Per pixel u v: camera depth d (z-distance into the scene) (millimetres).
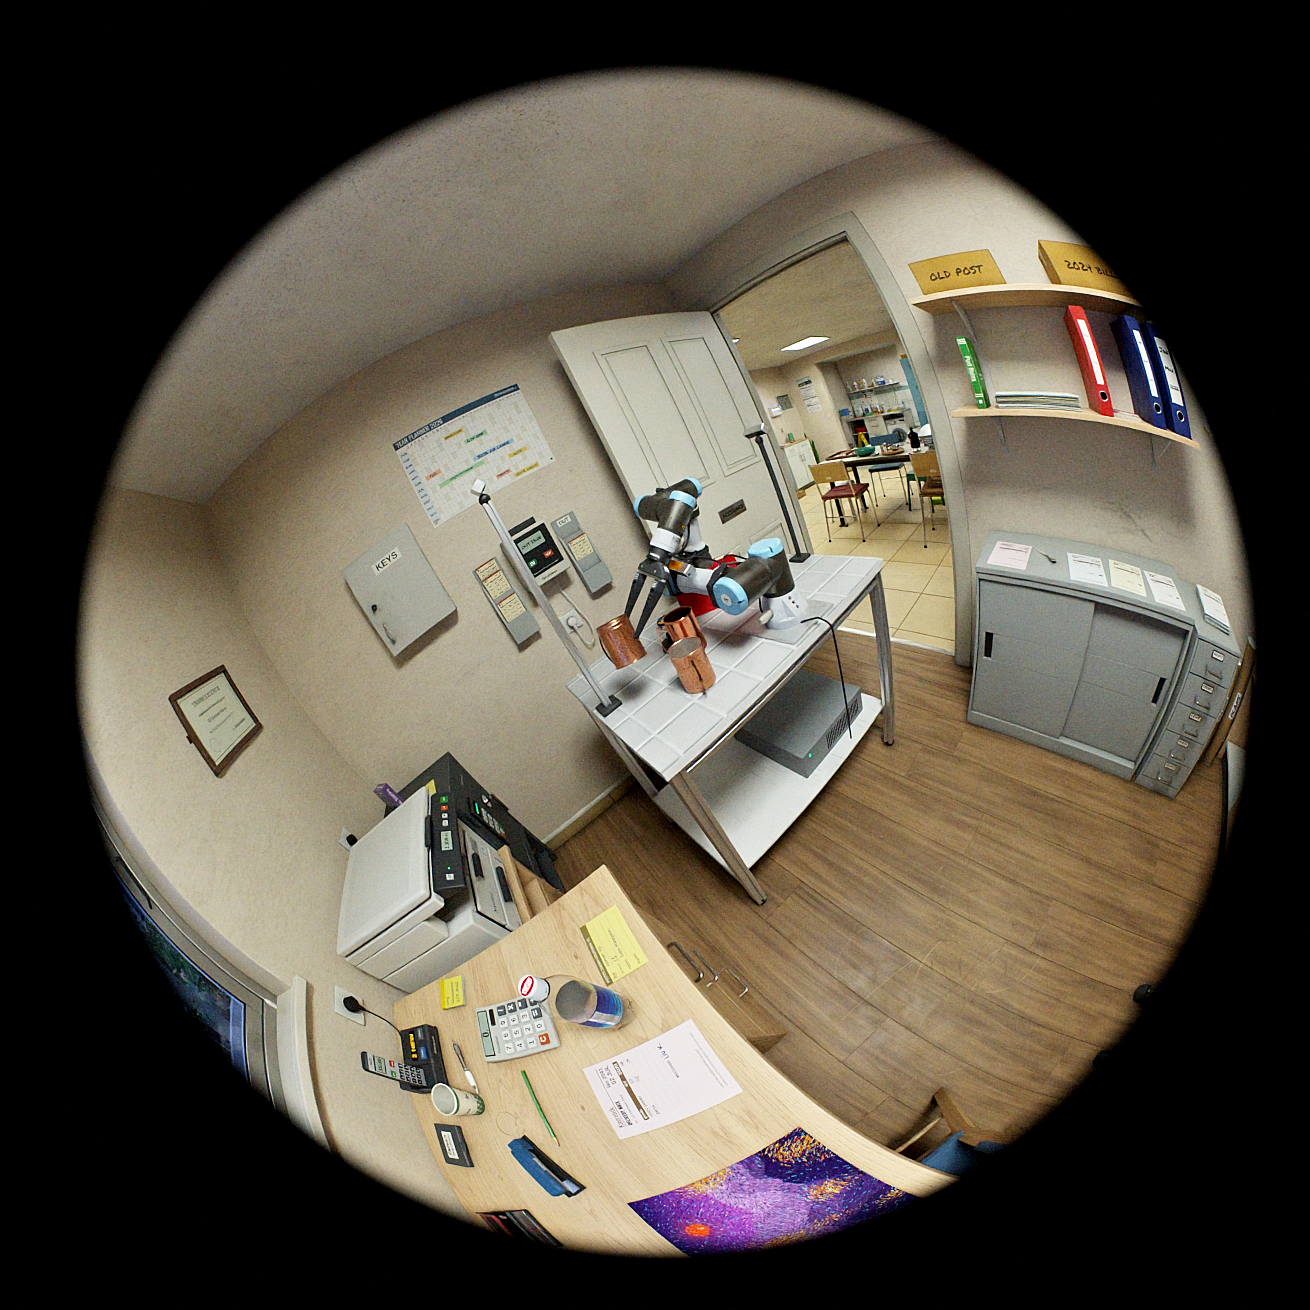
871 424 6132
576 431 1334
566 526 1419
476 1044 362
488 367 1056
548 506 1363
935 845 943
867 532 3239
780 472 1738
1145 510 329
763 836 1104
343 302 374
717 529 1580
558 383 1229
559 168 276
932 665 1589
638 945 501
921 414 3674
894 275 603
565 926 577
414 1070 253
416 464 1036
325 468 827
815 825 1268
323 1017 231
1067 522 690
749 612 1064
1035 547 790
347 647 1044
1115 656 527
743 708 766
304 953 332
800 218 606
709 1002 381
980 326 520
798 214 592
